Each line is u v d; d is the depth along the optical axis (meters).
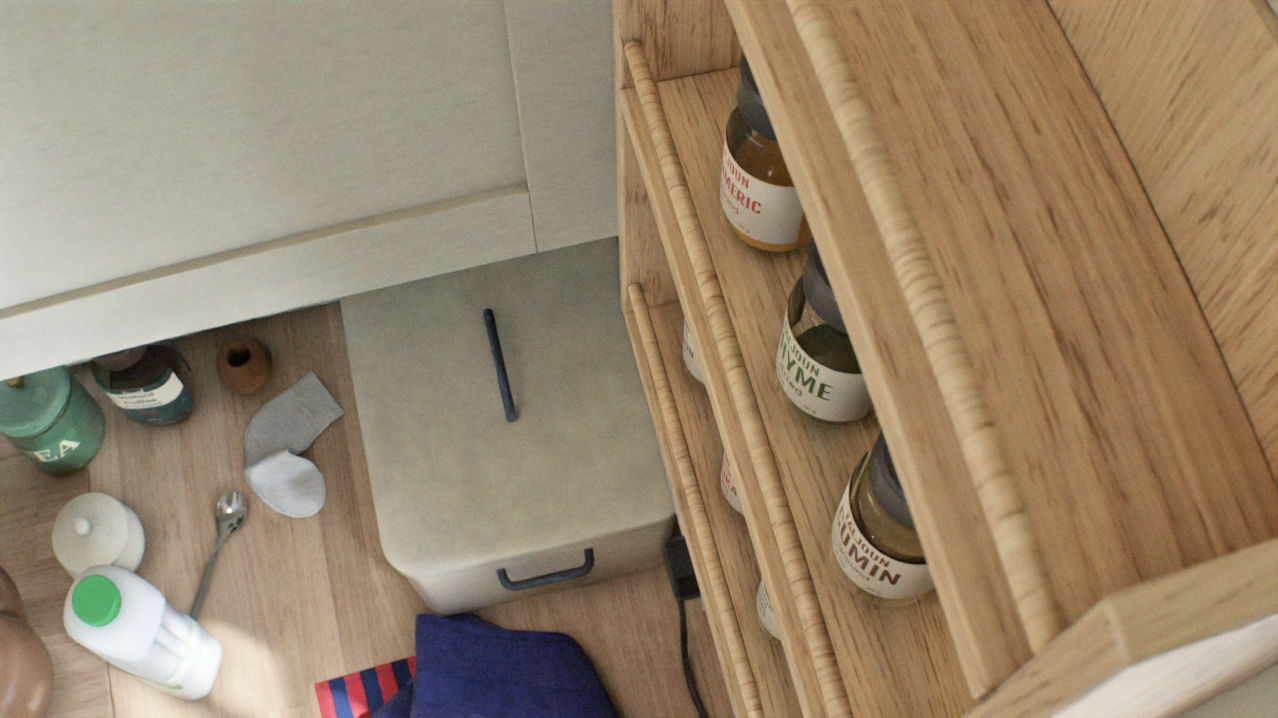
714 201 0.542
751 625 0.677
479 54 0.649
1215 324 0.280
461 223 0.769
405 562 1.100
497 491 1.128
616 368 1.178
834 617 0.467
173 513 1.294
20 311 0.726
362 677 1.223
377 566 1.272
